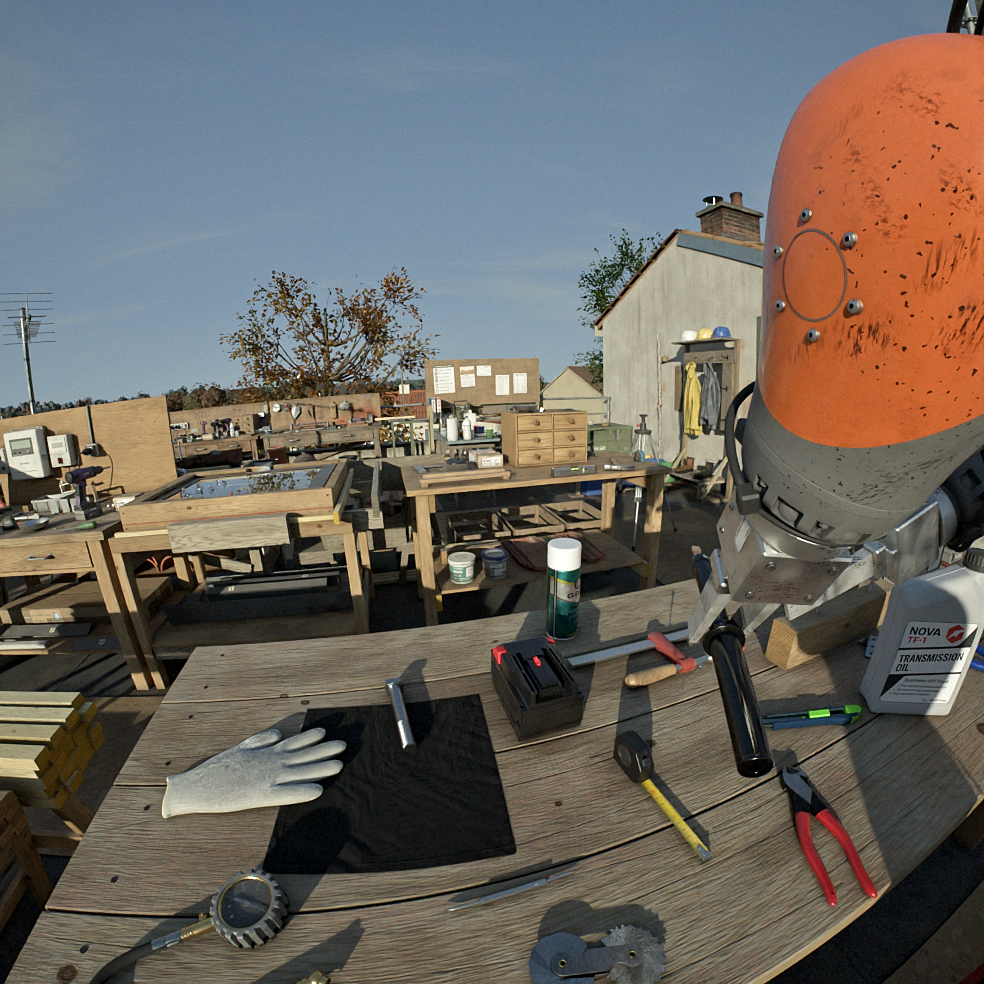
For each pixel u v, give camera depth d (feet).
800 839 1.077
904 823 1.020
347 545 5.840
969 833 2.391
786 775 1.335
